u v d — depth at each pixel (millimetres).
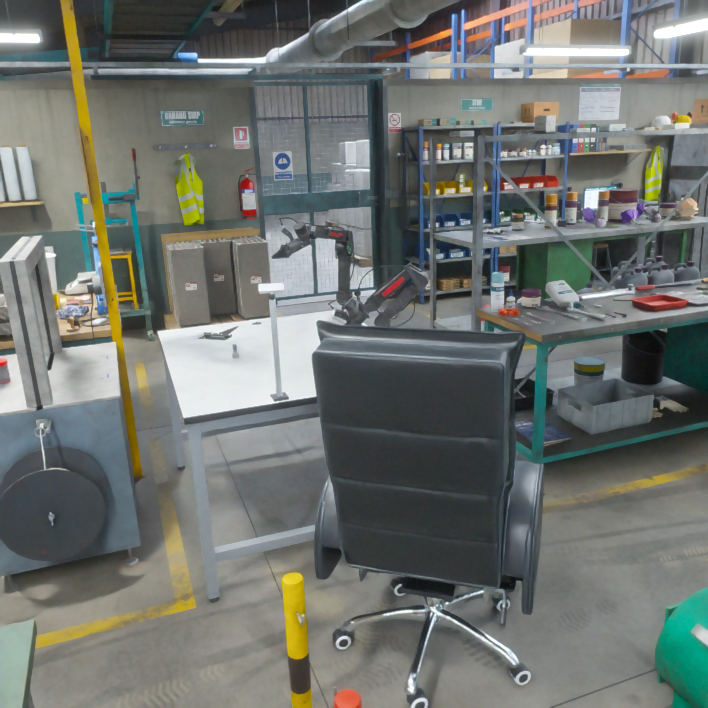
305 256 11140
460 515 1883
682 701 1964
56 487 2478
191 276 6215
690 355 3875
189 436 2445
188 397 2606
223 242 6539
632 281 4078
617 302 3613
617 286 4138
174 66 6269
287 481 3617
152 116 6436
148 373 5495
